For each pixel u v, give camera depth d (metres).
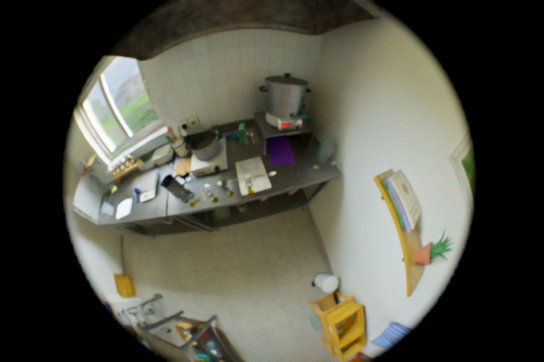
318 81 0.694
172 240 1.212
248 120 0.936
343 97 0.552
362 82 0.366
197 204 0.629
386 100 0.289
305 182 0.726
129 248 0.907
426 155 0.173
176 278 0.924
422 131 0.164
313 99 0.854
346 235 0.821
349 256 0.770
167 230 1.091
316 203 1.292
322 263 1.164
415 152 0.230
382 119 0.361
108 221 0.395
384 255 0.411
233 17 0.194
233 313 0.785
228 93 0.697
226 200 0.652
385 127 0.361
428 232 0.146
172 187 0.556
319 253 1.237
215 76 0.552
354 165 0.657
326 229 1.147
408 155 0.272
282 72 0.646
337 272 0.943
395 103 0.249
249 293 0.969
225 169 0.764
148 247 1.056
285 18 0.240
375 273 0.445
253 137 0.937
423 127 0.152
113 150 0.530
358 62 0.305
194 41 0.272
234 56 0.469
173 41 0.185
